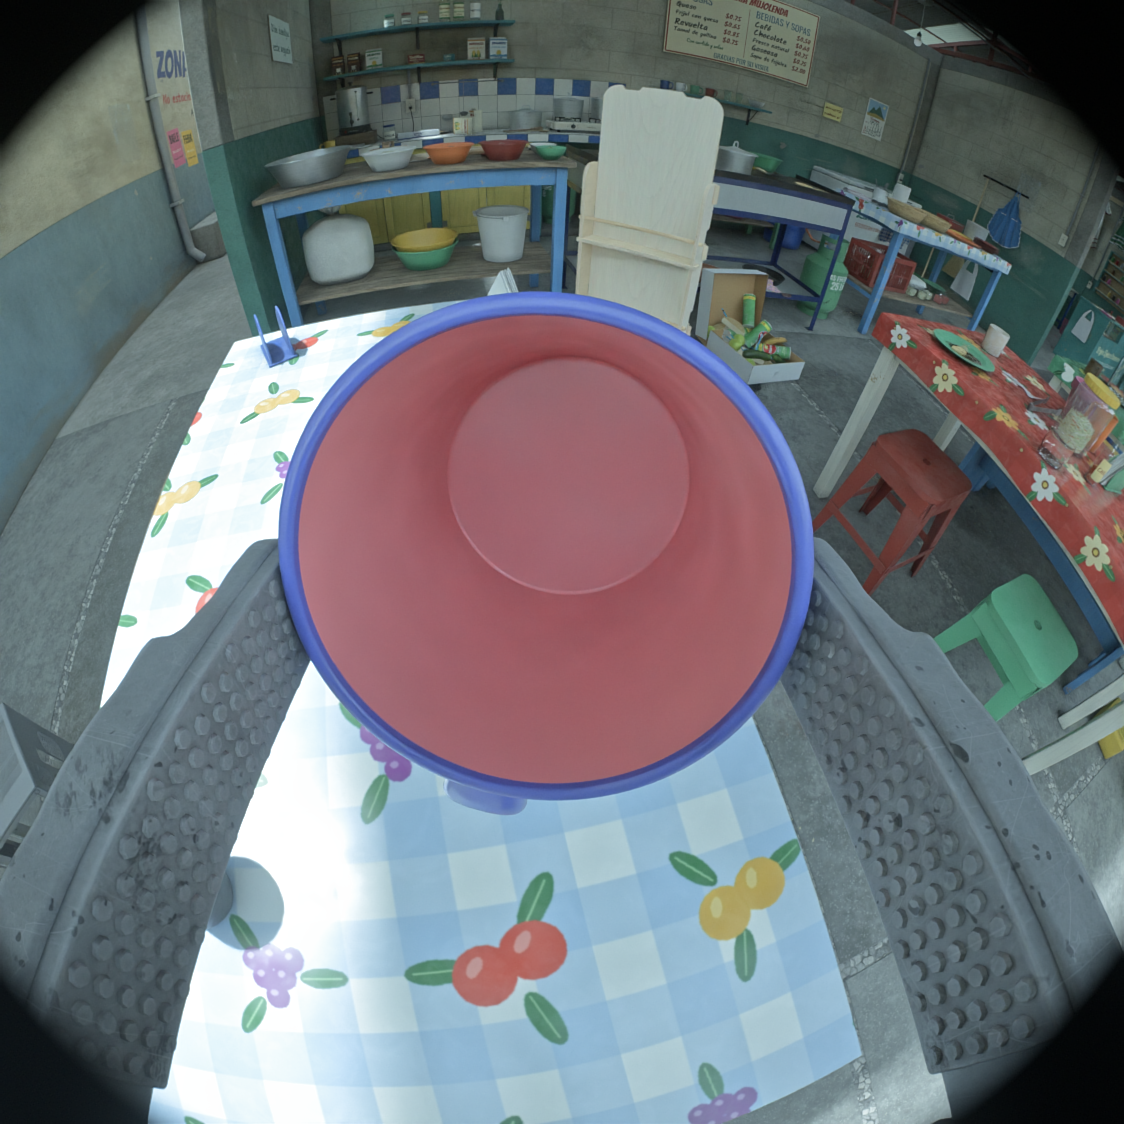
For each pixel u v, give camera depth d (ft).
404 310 3.060
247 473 2.050
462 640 0.434
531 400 0.522
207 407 2.396
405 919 1.067
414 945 1.025
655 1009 0.935
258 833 1.160
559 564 0.585
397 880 1.130
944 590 4.791
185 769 0.166
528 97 9.269
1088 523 2.174
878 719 0.191
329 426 0.236
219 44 3.078
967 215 10.131
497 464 0.550
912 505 3.831
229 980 0.876
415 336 0.211
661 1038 0.882
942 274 12.169
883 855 0.171
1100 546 2.083
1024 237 8.438
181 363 7.440
